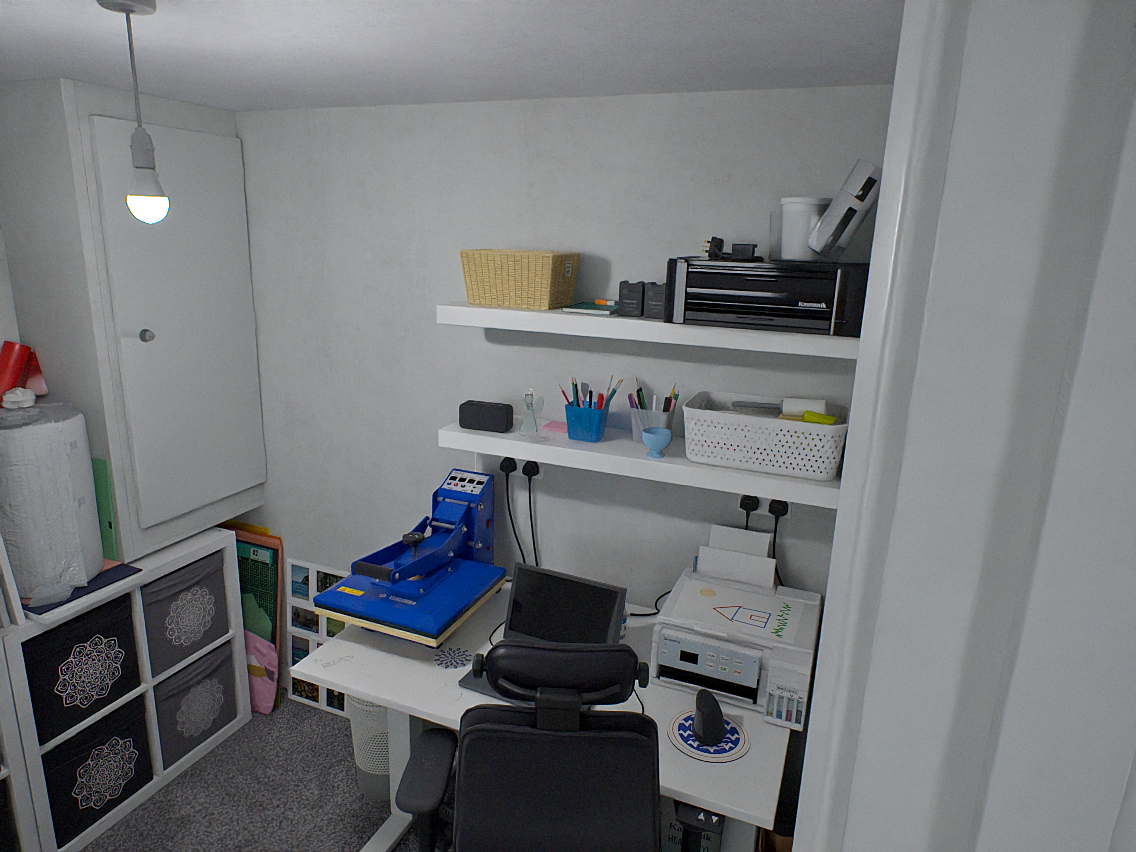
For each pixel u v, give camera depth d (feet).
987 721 0.686
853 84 5.618
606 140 6.494
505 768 4.041
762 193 6.091
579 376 7.102
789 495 5.708
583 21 4.146
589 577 7.562
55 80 6.316
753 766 5.147
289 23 4.374
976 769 0.700
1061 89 0.560
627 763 3.987
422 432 7.970
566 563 7.632
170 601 7.788
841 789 0.779
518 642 4.080
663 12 3.932
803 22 4.037
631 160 6.448
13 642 6.286
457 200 7.188
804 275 5.160
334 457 8.535
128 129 6.815
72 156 6.461
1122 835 0.663
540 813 4.203
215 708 8.550
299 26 4.435
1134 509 0.572
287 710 9.249
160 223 7.237
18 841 6.624
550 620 6.364
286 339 8.419
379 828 7.333
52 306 6.987
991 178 0.590
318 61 5.381
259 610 9.260
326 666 6.157
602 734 3.937
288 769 8.254
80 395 7.119
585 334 6.068
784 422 5.637
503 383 7.445
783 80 5.550
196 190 7.569
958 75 0.600
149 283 7.208
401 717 7.161
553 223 6.857
